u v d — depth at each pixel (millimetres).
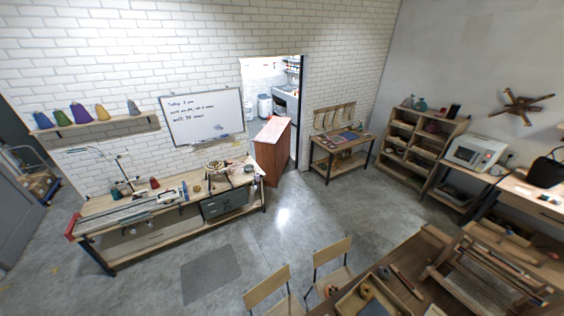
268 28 2211
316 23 2462
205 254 2321
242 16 2031
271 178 3272
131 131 2030
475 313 1100
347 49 2886
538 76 2040
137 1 1615
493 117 2409
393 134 3467
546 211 1852
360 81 3334
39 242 2504
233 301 1901
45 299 1949
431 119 2996
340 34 2707
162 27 1768
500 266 1169
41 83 1571
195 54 1986
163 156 2312
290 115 5555
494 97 2356
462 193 2788
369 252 2308
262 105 5843
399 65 3203
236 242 2450
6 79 1479
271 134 3114
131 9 1621
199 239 2496
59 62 1566
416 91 3084
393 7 2933
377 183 3387
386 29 3074
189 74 2042
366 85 3461
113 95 1825
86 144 1899
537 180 1975
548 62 1966
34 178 3068
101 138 1937
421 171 3030
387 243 2404
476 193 2761
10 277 2139
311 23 2431
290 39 2393
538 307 1101
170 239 2304
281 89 6287
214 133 2473
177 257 2295
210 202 2238
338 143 3104
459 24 2454
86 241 1812
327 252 1527
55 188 3421
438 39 2674
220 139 2568
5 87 1492
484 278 1277
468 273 1301
